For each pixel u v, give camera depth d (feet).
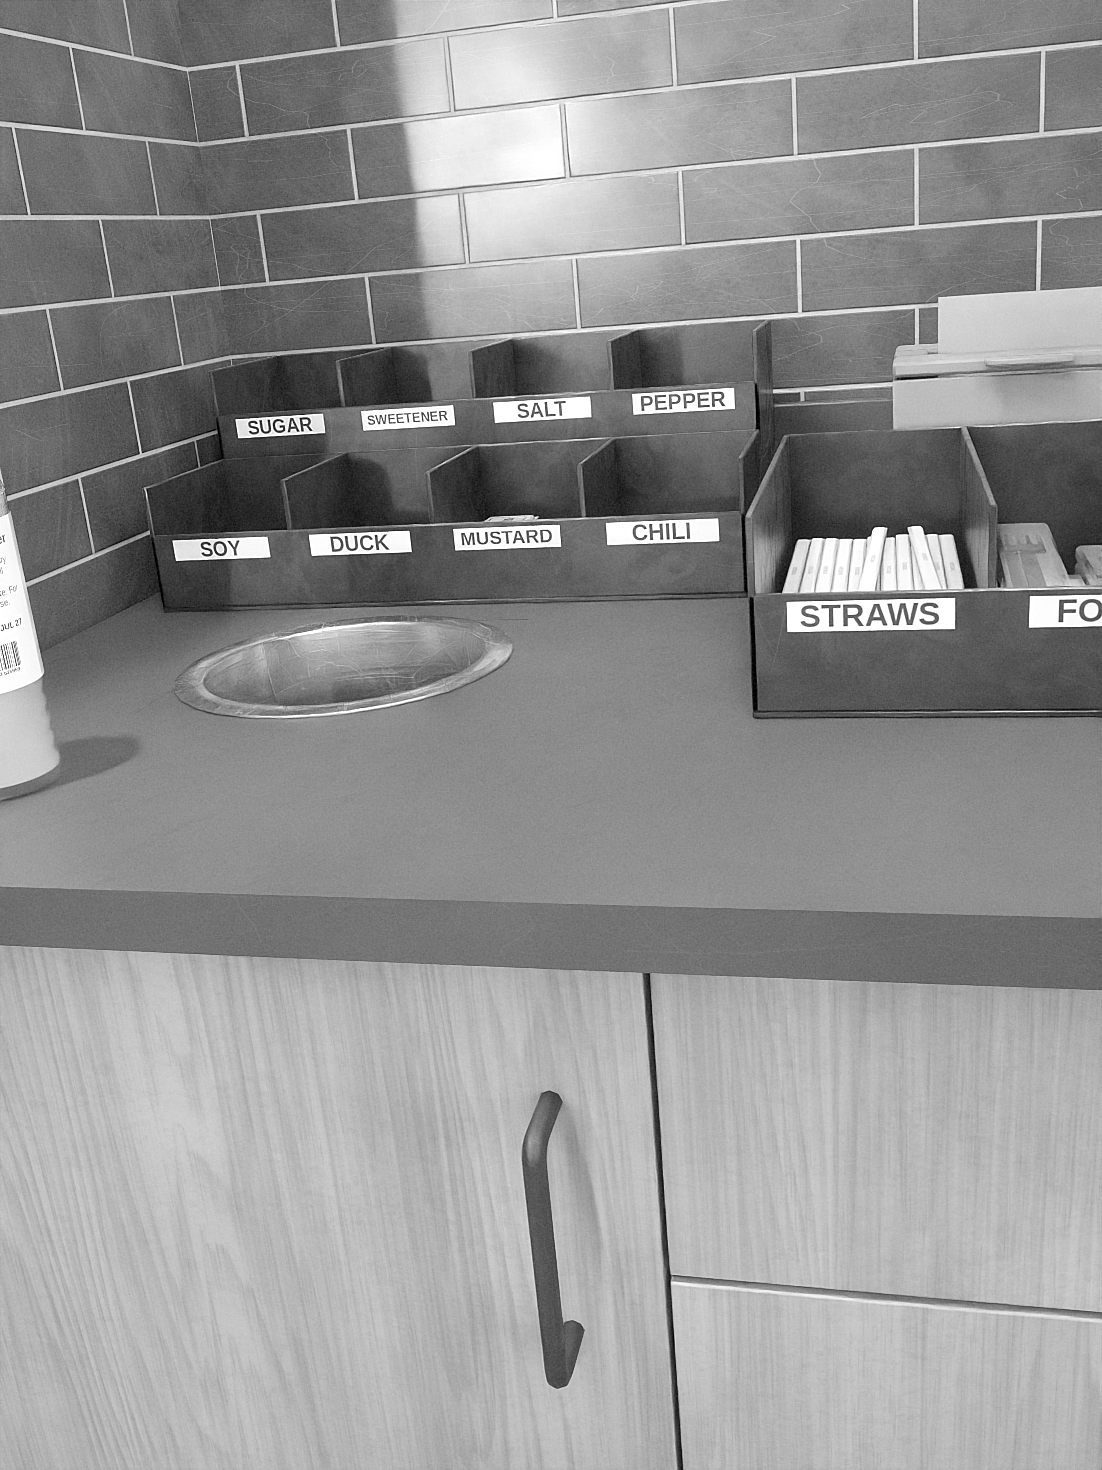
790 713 2.389
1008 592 2.235
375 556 3.387
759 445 3.499
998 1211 1.876
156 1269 2.282
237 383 3.958
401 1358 2.224
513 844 1.985
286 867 1.976
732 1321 2.044
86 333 3.593
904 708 2.340
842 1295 1.991
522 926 1.818
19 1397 2.476
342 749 2.440
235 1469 2.408
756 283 3.953
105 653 3.229
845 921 1.710
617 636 2.988
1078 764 2.087
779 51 3.734
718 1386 2.093
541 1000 1.928
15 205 3.295
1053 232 3.732
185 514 3.663
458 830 2.051
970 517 2.714
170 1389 2.375
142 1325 2.336
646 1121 1.957
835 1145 1.900
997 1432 2.004
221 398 3.862
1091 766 2.075
